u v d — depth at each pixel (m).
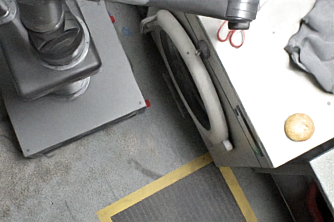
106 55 2.110
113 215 2.303
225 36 1.426
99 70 1.614
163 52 2.007
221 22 1.443
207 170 2.343
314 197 1.863
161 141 2.362
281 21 1.448
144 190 2.323
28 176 2.321
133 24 2.443
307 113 1.410
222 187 2.333
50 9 1.111
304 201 2.126
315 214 1.854
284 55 1.433
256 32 1.441
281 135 1.399
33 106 2.069
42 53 1.470
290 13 1.452
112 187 2.324
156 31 1.916
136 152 2.351
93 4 2.141
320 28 1.385
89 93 2.084
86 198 2.313
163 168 2.344
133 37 2.433
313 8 1.423
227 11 1.035
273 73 1.425
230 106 1.560
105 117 2.071
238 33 1.439
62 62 1.529
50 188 2.316
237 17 1.100
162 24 1.746
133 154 2.349
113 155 2.346
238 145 1.693
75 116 2.068
